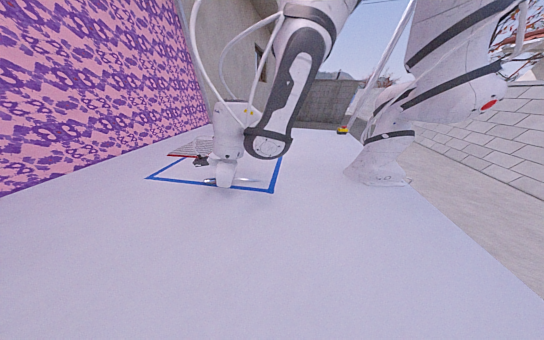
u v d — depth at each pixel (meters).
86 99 0.527
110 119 0.606
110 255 0.274
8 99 0.385
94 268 0.254
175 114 0.928
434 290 0.242
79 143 0.531
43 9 0.410
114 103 0.609
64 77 0.469
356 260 0.281
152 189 0.454
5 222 0.331
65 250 0.280
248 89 2.329
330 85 4.345
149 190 0.449
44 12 0.413
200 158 0.410
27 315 0.200
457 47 0.220
